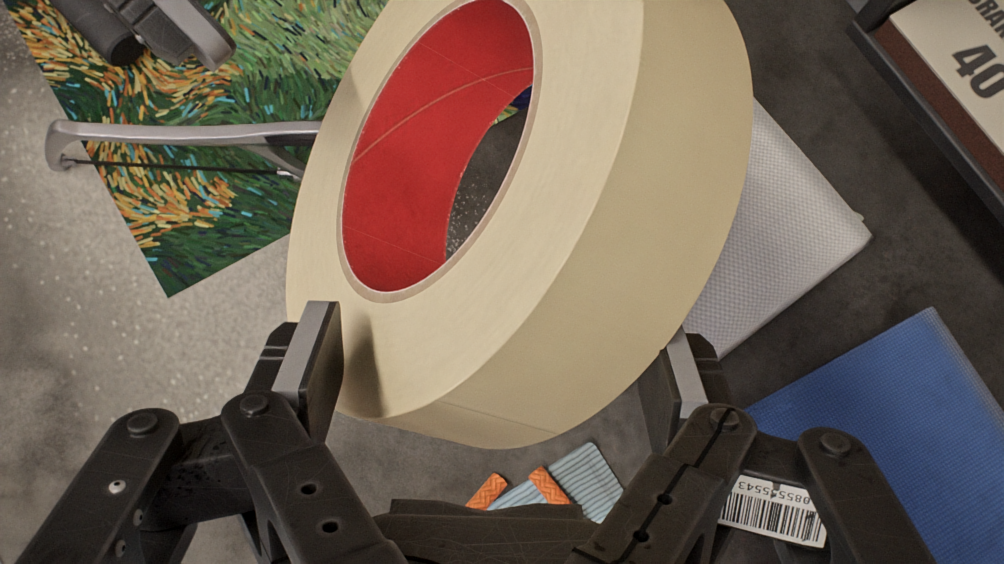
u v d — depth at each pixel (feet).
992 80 1.523
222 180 1.980
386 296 0.662
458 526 0.439
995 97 1.512
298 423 0.503
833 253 2.048
